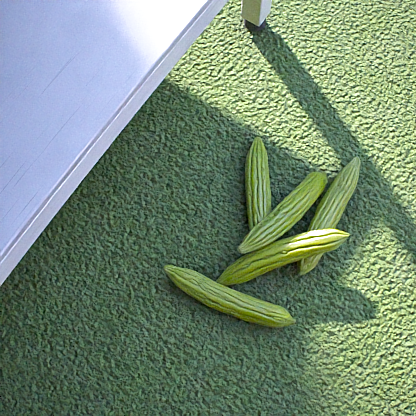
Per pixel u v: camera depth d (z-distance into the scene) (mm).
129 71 647
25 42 662
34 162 611
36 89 641
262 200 802
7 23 672
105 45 659
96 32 666
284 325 757
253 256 766
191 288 767
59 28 668
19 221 589
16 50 659
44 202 601
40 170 608
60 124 626
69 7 678
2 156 614
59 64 651
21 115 630
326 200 807
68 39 663
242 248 754
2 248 580
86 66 650
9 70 650
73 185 642
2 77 647
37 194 599
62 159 612
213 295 762
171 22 669
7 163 611
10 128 625
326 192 824
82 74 647
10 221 589
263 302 759
